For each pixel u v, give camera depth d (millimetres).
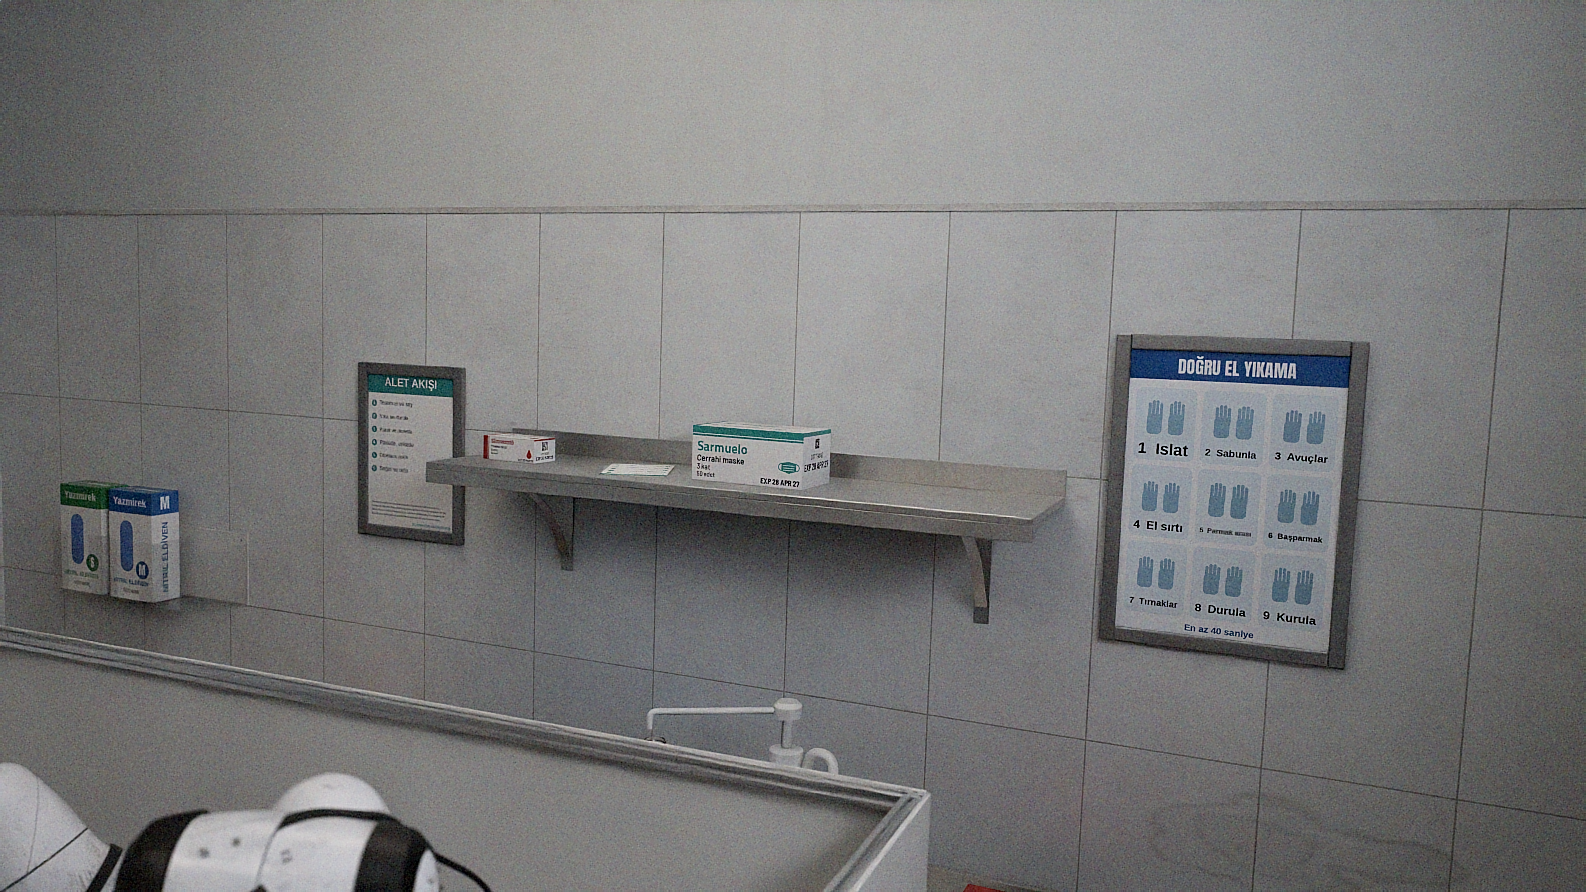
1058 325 1805
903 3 1860
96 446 2620
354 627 2377
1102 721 1824
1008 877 1899
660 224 2050
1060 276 1799
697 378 2045
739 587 2043
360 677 2380
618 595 2137
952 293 1864
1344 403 1657
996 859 1904
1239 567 1726
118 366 2576
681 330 2050
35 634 1707
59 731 1713
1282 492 1696
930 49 1849
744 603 2042
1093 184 1771
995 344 1844
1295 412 1682
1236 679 1745
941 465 1885
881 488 1840
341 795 953
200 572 2522
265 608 2464
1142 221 1748
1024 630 1859
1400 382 1634
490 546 2236
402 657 2336
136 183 2516
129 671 1652
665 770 1350
